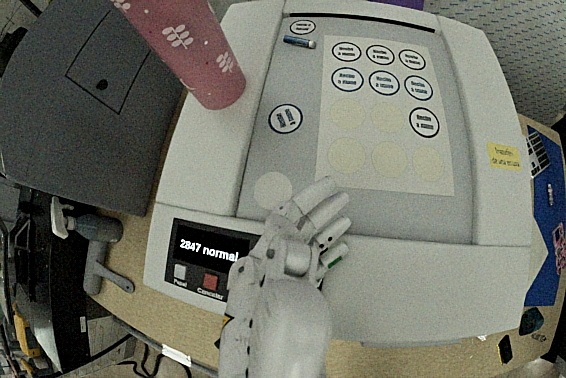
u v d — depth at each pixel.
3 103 0.124
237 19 0.289
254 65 0.255
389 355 0.369
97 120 0.345
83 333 0.437
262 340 0.052
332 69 0.248
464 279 0.161
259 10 0.287
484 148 0.185
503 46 0.683
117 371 1.160
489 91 0.197
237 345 0.079
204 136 0.241
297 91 0.249
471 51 0.214
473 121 0.193
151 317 0.473
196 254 0.208
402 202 0.202
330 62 0.251
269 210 0.222
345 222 0.165
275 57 0.268
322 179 0.145
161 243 0.220
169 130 0.594
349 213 0.208
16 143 0.169
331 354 0.393
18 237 0.352
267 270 0.075
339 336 0.172
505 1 0.452
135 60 0.403
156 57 0.467
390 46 0.245
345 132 0.227
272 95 0.253
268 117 0.246
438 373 0.327
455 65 0.216
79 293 0.461
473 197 0.187
